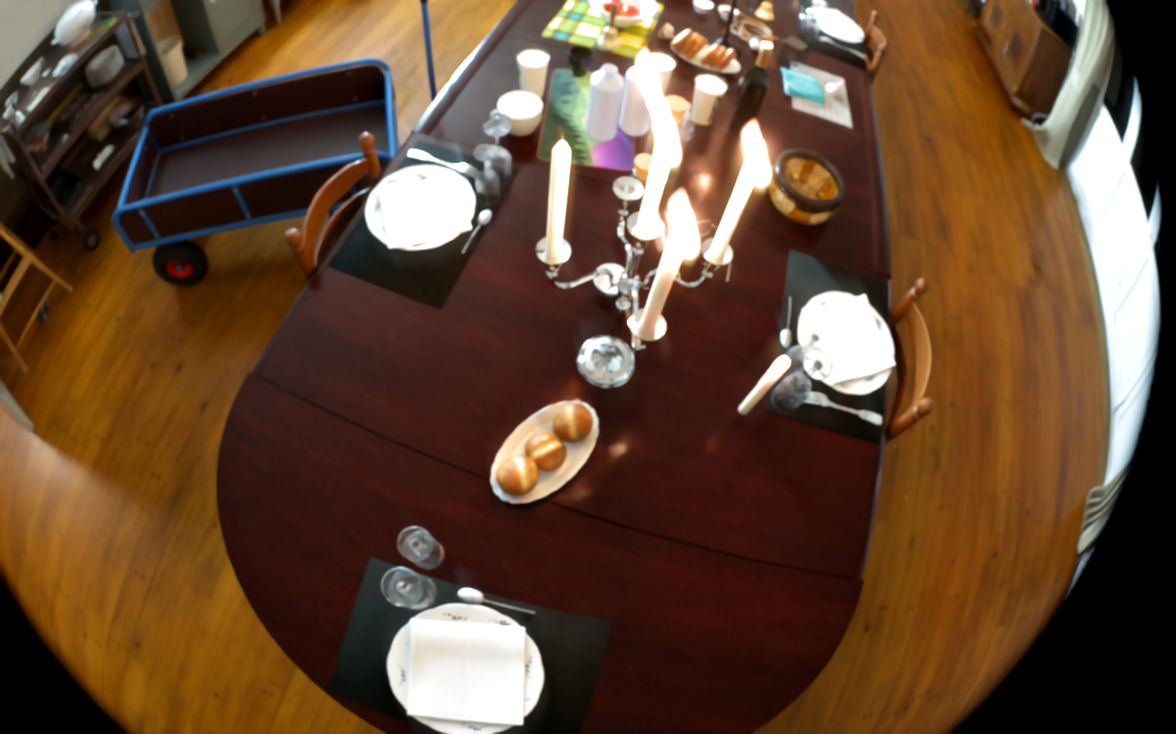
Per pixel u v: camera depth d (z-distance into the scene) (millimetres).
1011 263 2353
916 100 3126
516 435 1068
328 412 1098
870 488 1010
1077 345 2027
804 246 1383
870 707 1183
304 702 1254
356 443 1064
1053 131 2825
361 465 1038
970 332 2102
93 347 1931
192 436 1767
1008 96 3251
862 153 1612
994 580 1386
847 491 1010
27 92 1723
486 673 801
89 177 2227
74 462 1612
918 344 1203
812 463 1052
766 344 1217
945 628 1319
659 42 1889
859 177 1546
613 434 1095
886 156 2753
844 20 2093
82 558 1372
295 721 1200
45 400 1743
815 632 836
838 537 953
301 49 3137
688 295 1288
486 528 980
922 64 3437
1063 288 2262
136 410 1795
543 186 1467
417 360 1176
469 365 1174
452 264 1317
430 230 1346
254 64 3064
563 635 861
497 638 833
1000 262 2353
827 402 1117
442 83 2916
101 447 1678
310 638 823
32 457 1565
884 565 1539
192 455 1725
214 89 2933
